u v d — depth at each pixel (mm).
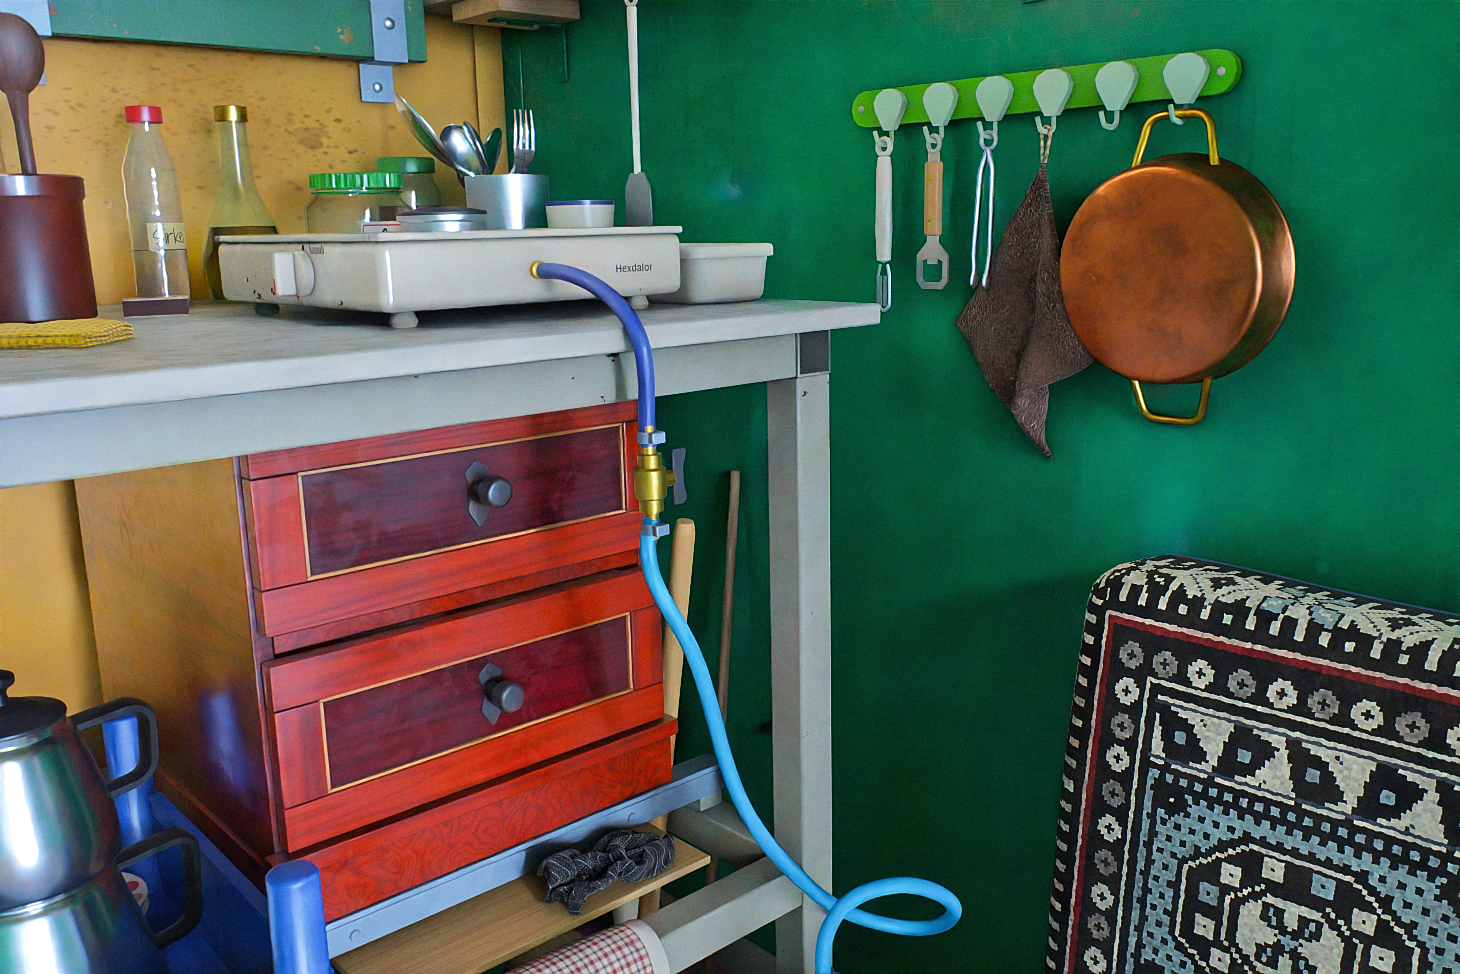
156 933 1020
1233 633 822
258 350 757
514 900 1067
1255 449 932
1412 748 743
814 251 1232
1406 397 847
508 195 1309
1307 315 888
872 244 1175
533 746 1080
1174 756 848
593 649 1118
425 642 993
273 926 788
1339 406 881
